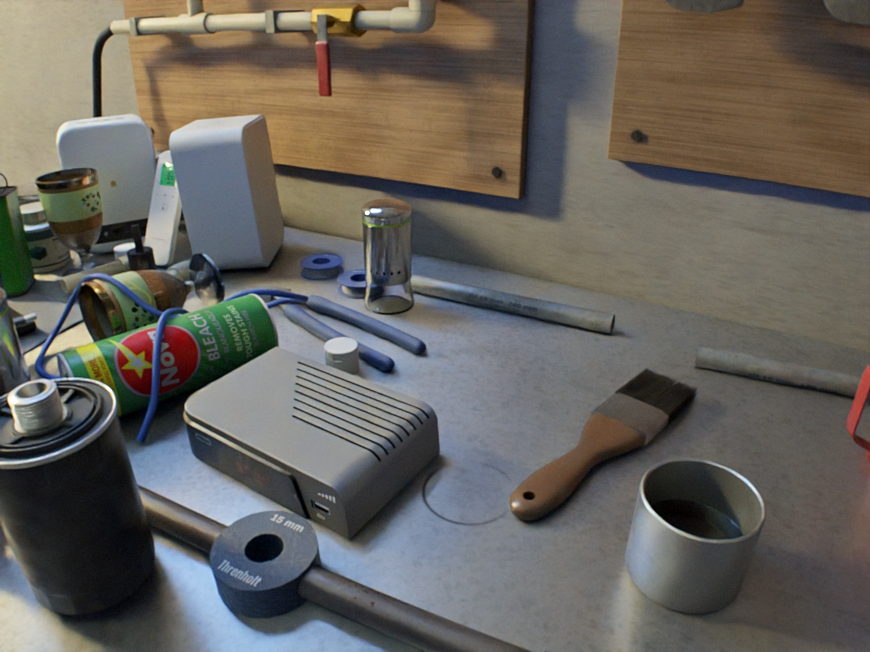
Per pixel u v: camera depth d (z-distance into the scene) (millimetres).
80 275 746
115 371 491
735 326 676
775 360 569
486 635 319
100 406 326
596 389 566
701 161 637
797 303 656
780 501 430
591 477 459
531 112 728
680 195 678
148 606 353
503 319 692
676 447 489
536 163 749
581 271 773
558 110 711
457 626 322
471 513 427
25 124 1284
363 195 897
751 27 565
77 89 1144
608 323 651
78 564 320
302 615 352
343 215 930
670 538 333
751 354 620
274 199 860
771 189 627
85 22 1062
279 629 343
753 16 560
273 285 775
